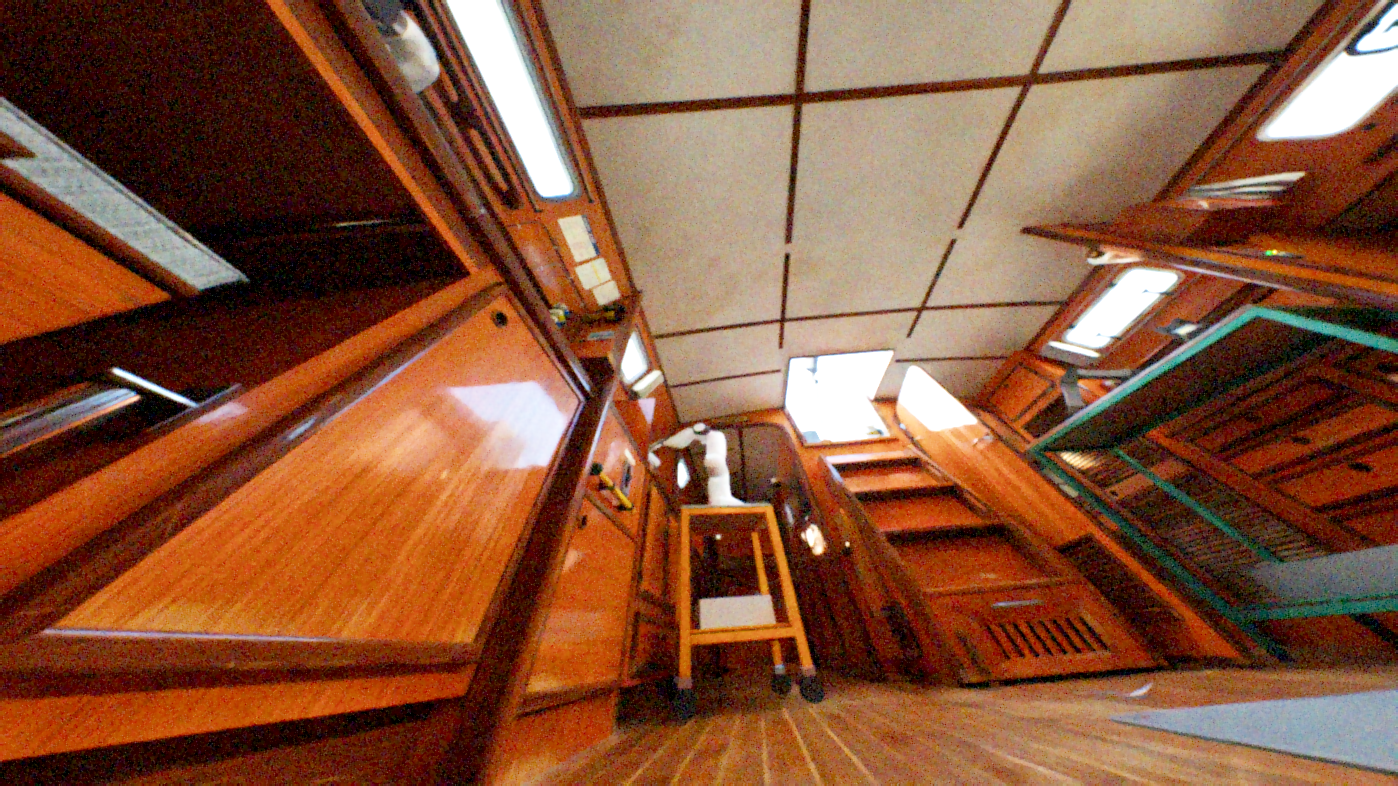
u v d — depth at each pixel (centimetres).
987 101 128.6
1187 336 124.1
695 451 311.9
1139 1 109.1
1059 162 144.8
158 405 24.0
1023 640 105.1
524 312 65.1
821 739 56.4
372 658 30.8
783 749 52.5
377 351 37.4
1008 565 137.0
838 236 166.8
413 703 39.3
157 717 20.6
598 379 102.5
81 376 21.5
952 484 177.4
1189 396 134.1
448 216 51.4
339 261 58.8
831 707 85.6
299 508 27.8
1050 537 140.3
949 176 148.6
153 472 21.7
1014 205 158.8
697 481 355.8
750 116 125.8
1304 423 117.7
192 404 24.6
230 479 23.7
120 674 18.9
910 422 238.0
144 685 20.3
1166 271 162.6
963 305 203.8
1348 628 117.2
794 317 205.0
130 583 19.7
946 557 143.1
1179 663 109.6
